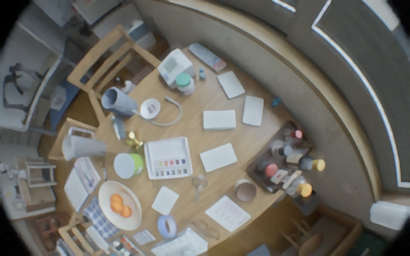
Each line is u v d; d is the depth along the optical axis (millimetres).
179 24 566
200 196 428
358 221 293
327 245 472
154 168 427
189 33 589
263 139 453
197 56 539
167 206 411
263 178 422
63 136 450
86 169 459
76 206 426
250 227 971
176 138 440
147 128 488
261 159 436
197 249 336
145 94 518
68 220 1010
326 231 627
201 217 410
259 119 453
